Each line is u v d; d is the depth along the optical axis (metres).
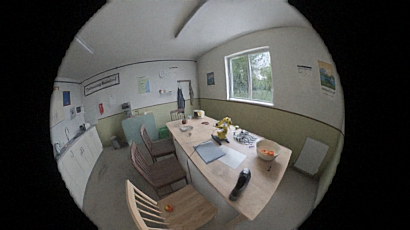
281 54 0.794
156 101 2.707
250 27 0.882
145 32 0.939
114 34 0.560
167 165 1.056
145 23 0.696
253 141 0.892
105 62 1.225
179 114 3.213
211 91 2.785
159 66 2.449
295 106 0.873
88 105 1.415
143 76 2.288
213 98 2.784
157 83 2.577
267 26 0.651
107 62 1.289
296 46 0.451
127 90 2.143
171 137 1.838
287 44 0.587
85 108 1.346
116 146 1.992
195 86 3.255
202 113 1.818
